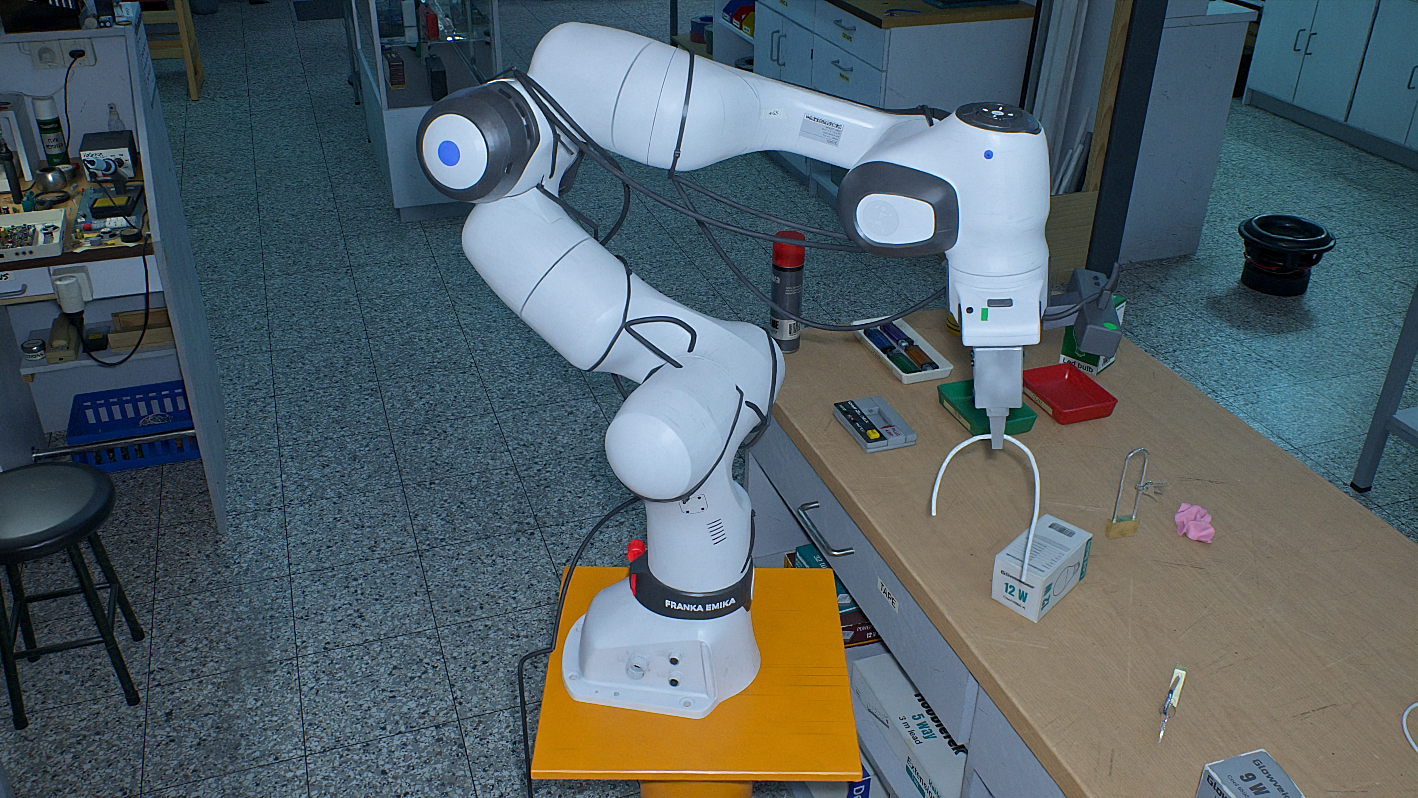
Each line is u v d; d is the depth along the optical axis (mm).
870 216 1050
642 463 1120
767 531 2234
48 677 2582
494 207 1200
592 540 3024
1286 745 1266
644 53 1099
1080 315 1063
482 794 2321
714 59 6024
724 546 1251
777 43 5092
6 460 2837
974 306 1037
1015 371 1084
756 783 2353
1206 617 1442
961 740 1499
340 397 3624
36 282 2623
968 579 1499
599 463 3329
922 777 1755
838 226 4848
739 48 6041
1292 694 1331
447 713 2505
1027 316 1018
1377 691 1337
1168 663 1372
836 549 1778
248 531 3040
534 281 1186
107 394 3396
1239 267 4541
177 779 2345
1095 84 4188
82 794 2310
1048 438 1789
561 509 3138
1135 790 1211
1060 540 1460
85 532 2304
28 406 3126
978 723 1439
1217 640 1407
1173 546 1563
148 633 2707
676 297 4256
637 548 1346
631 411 1130
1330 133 5940
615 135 1115
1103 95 4086
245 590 2840
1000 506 1636
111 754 2398
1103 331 1027
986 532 1585
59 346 3131
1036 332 1012
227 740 2433
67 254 2596
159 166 2867
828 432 1796
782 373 1277
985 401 1103
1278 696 1329
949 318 2081
